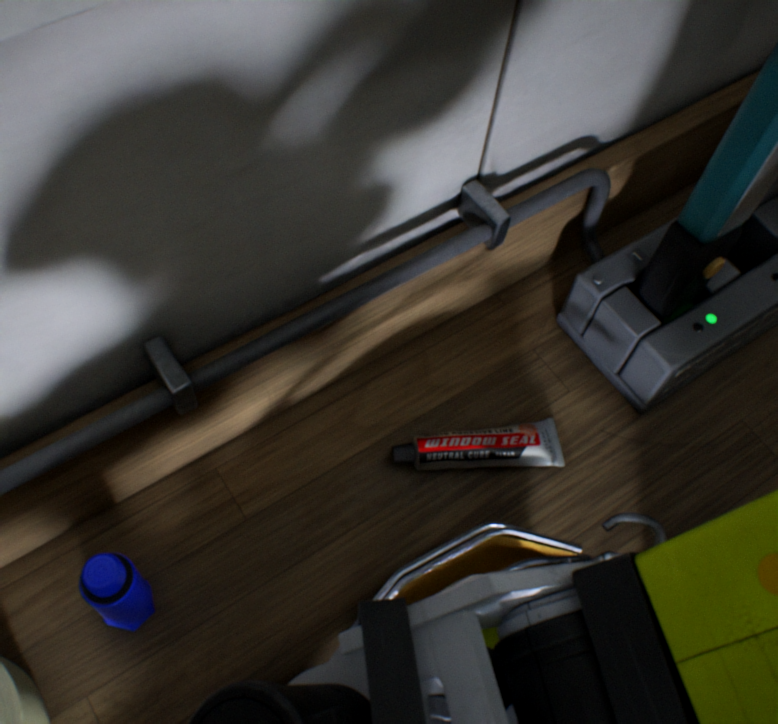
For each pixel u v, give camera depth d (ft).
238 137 1.224
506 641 0.912
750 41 1.984
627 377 1.875
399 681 0.815
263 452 1.808
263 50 1.125
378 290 1.592
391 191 1.575
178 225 1.295
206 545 1.696
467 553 1.596
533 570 0.883
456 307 1.983
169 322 1.478
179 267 1.376
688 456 1.862
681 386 1.930
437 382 1.923
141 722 1.520
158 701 1.540
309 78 1.217
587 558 1.462
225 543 1.700
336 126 1.336
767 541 0.745
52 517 1.610
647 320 1.799
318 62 1.203
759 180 1.469
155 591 1.642
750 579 0.752
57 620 1.604
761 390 1.962
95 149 1.086
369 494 1.772
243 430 1.813
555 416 1.895
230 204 1.329
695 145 2.086
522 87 1.559
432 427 1.863
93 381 1.480
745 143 1.410
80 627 1.599
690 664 0.782
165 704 1.538
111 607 1.441
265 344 1.511
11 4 0.788
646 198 2.167
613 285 1.843
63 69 0.969
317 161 1.375
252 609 1.635
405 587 1.578
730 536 0.772
